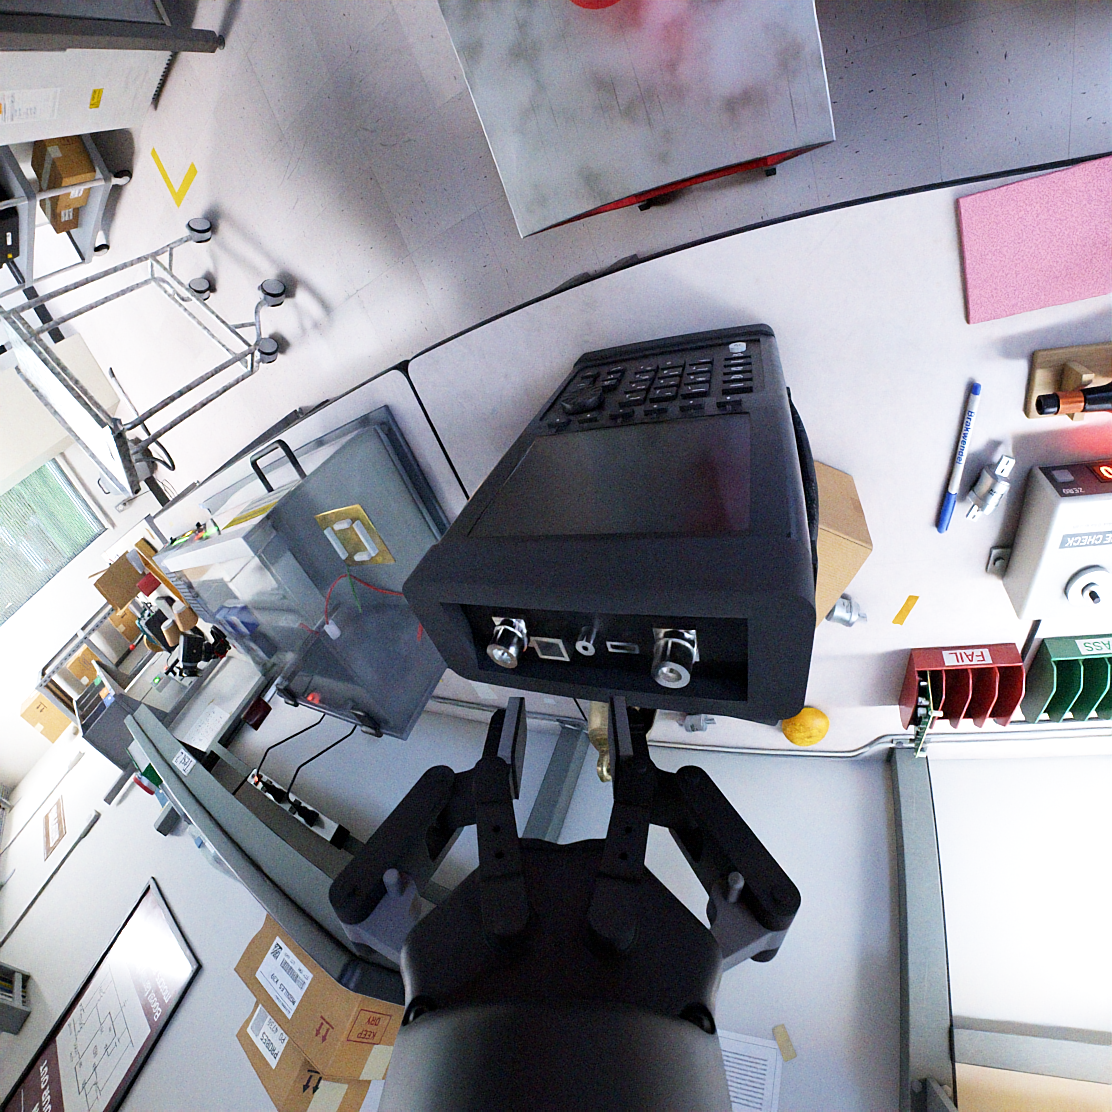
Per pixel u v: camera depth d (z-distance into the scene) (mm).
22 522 2295
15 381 2008
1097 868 344
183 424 2496
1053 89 487
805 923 500
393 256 1320
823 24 607
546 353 422
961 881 433
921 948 375
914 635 448
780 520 160
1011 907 378
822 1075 356
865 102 668
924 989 343
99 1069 563
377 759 1086
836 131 730
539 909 100
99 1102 508
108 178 1260
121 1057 581
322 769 1128
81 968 794
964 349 269
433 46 872
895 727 552
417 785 139
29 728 2222
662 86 326
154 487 3284
